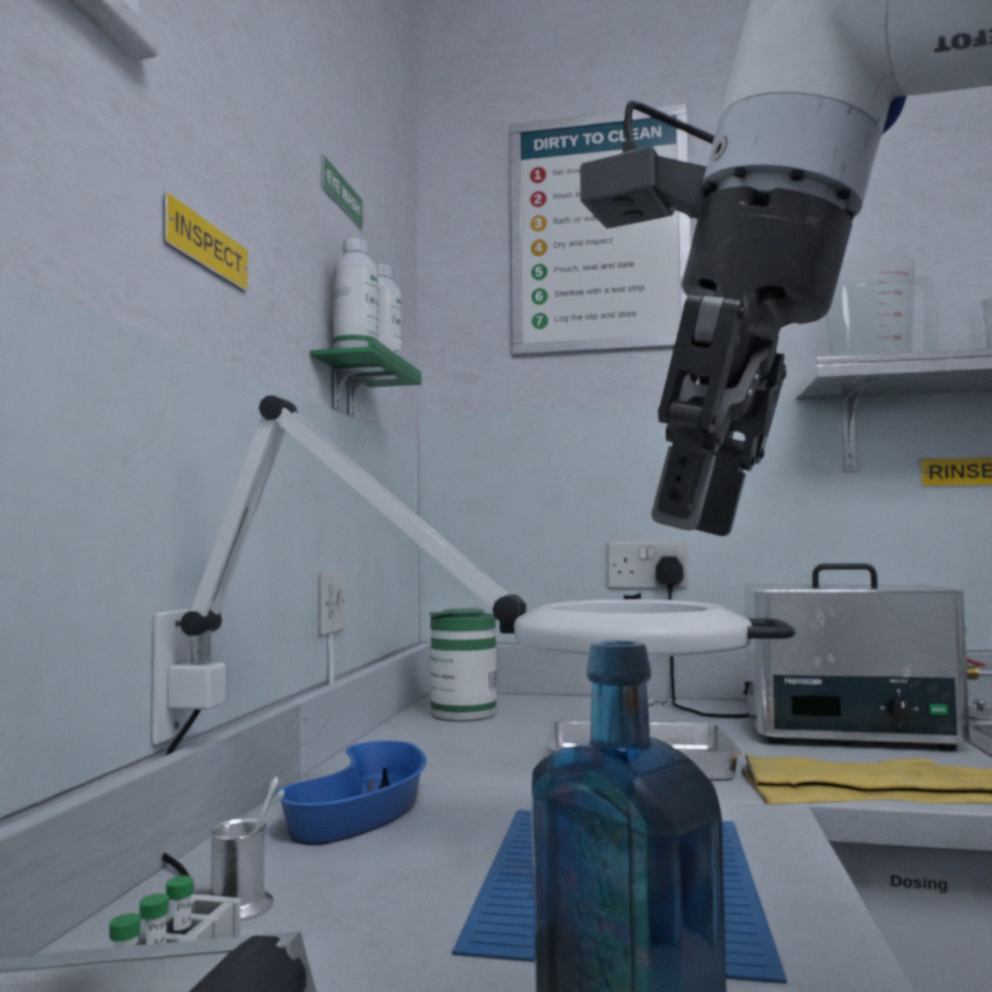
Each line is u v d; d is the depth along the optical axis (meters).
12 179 0.598
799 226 0.376
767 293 0.388
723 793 0.907
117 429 0.706
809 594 1.110
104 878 0.633
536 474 1.561
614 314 1.540
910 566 1.420
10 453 0.588
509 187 1.604
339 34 1.243
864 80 0.374
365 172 1.346
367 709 1.212
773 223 0.377
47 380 0.625
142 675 0.734
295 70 1.085
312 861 0.722
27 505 0.603
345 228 1.252
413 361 1.596
